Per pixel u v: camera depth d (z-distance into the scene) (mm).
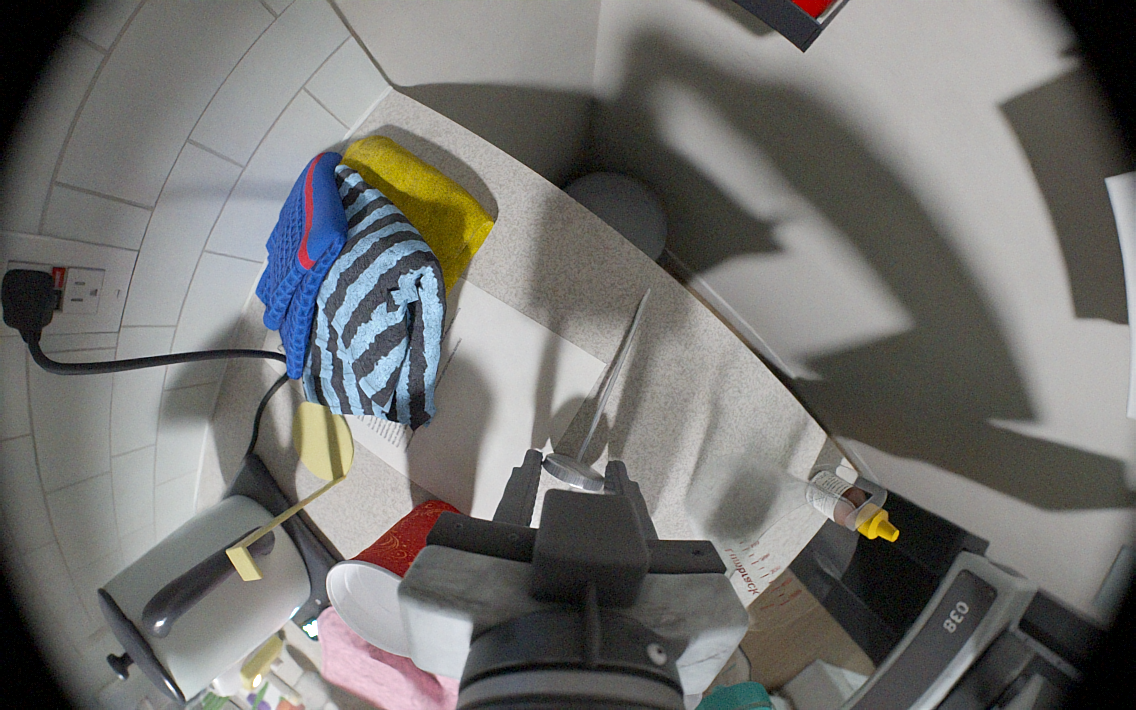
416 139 221
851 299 516
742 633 73
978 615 109
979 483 425
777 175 428
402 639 152
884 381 603
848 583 442
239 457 245
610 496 109
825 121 274
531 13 257
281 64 115
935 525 318
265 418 241
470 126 364
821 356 801
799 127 315
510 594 81
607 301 233
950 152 160
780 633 1276
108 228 67
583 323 234
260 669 196
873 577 394
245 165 147
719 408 239
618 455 242
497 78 323
